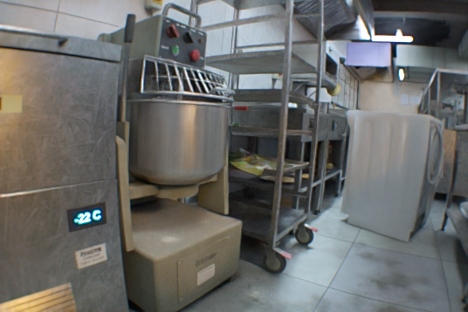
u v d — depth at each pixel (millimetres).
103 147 616
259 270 1281
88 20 1096
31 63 430
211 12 1832
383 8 3529
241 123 1897
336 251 1513
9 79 396
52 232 513
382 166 1778
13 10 771
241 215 1491
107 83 599
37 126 466
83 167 575
